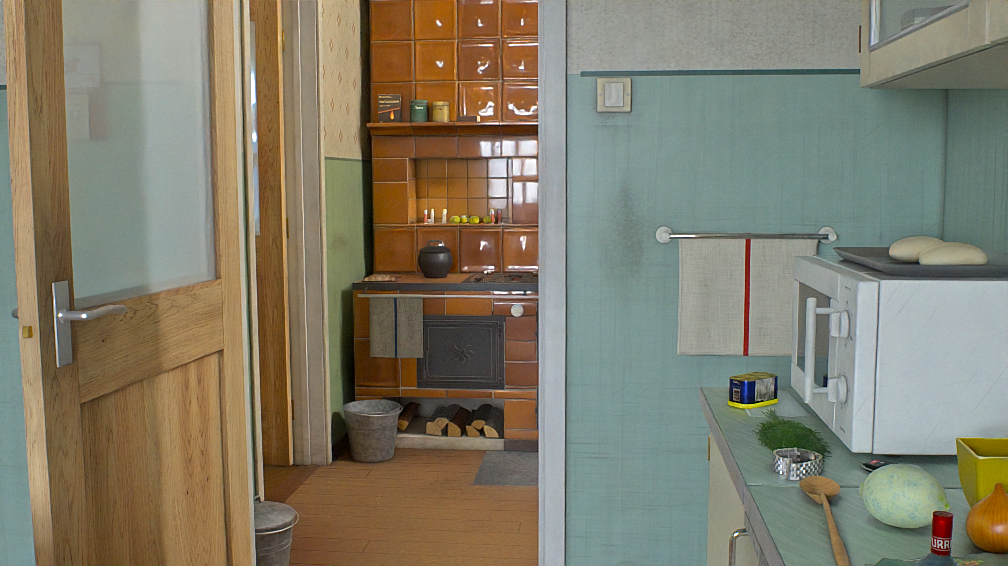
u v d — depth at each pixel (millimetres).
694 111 2232
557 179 2267
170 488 2073
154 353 1978
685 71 2224
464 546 3264
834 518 1125
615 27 2230
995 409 1317
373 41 4718
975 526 998
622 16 2226
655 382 2307
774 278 2201
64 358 1666
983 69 1431
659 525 2343
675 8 2212
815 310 1457
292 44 4016
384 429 4223
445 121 4638
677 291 2279
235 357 2356
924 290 1310
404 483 3949
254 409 3298
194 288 2146
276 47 3981
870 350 1327
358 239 4752
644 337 2299
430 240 4623
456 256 4784
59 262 1657
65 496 1678
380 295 4333
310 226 4090
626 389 2316
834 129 2203
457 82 4698
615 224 2278
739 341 2222
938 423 1327
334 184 4315
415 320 4334
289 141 4061
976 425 1322
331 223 4272
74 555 1704
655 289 2284
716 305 2221
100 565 1809
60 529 1663
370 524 3475
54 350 1646
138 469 1944
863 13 1732
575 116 2261
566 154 2273
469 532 3394
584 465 2347
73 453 1702
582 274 2299
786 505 1173
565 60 2237
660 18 2218
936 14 1342
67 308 1674
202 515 2220
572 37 2243
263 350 4150
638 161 2257
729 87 2218
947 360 1317
